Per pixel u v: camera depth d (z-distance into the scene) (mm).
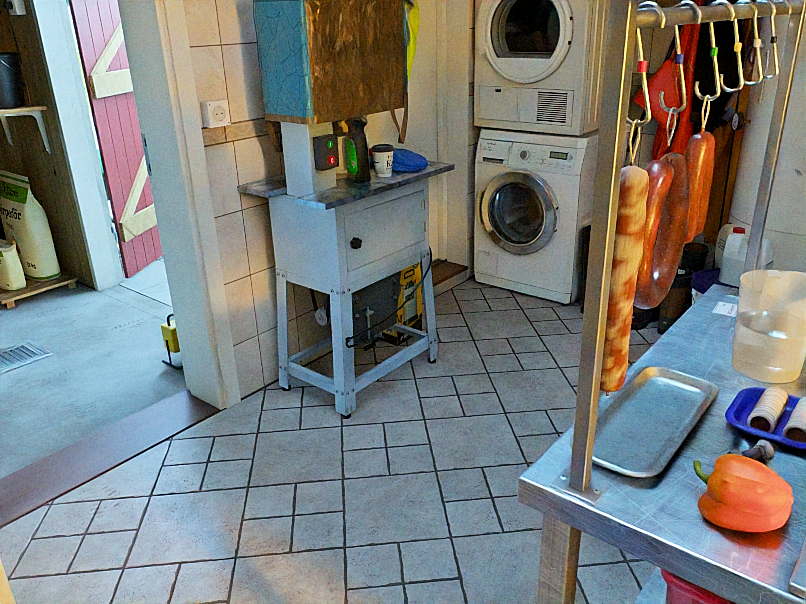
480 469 2261
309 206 2221
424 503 2113
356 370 2909
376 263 2503
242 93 2383
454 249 3811
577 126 3144
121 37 3755
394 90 2431
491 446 2378
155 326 3381
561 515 822
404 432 2472
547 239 3331
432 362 2943
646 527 760
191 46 2192
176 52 2142
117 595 1809
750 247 1304
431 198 3687
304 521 2053
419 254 2707
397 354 2761
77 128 3537
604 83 637
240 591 1810
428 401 2662
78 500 2173
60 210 3814
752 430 895
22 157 3909
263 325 2715
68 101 3471
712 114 3288
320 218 2326
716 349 1143
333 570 1870
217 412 2633
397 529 2011
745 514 723
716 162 3461
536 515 2049
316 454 2363
